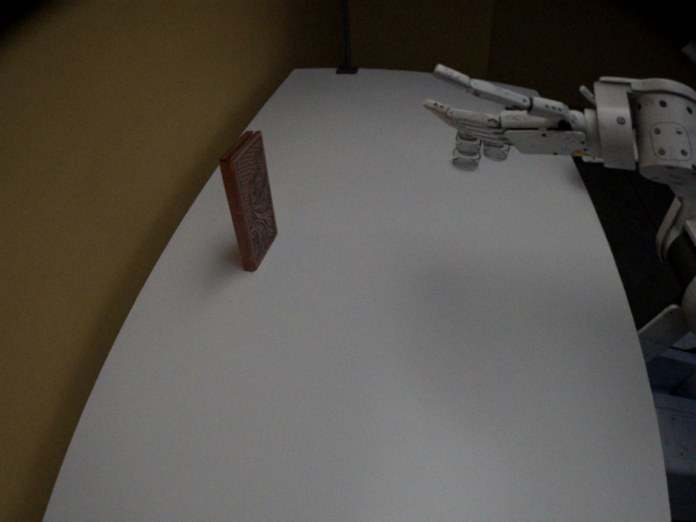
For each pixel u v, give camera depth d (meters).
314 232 0.698
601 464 0.499
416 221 0.705
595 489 0.485
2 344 0.432
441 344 0.584
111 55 0.452
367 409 0.544
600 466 0.498
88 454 0.532
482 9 1.756
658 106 0.274
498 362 0.569
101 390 0.576
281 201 0.746
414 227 0.697
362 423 0.535
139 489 0.508
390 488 0.498
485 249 0.670
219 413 0.549
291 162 0.814
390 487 0.499
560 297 0.621
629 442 0.510
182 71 0.655
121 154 0.573
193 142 0.786
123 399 0.567
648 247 1.748
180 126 0.718
